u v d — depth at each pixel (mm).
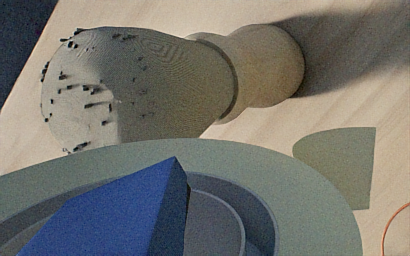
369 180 93
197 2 220
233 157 76
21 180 70
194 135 140
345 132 87
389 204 211
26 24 1464
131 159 75
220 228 68
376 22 195
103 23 239
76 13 243
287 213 64
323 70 207
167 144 79
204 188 73
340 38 202
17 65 1511
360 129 87
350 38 200
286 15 207
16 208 64
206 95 140
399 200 209
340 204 66
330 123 212
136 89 123
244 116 225
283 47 194
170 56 131
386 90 200
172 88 127
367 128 87
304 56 209
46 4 1425
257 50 183
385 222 213
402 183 207
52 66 127
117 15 236
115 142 124
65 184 69
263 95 188
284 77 193
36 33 1460
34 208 65
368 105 204
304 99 213
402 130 201
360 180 93
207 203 68
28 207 64
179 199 52
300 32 207
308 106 213
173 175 54
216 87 148
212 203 67
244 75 165
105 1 236
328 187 69
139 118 124
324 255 57
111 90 121
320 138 86
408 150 202
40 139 270
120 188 55
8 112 272
